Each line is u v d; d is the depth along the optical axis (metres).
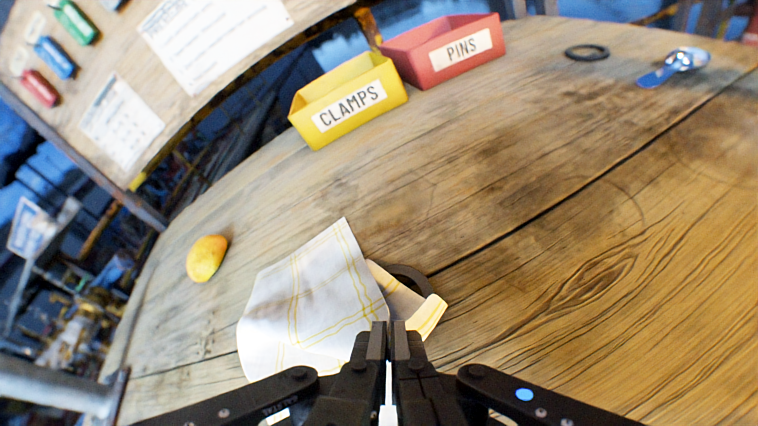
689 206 0.087
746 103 0.085
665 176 0.105
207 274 0.273
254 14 0.347
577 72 0.214
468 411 0.054
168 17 0.298
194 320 0.244
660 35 0.182
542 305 0.111
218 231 0.367
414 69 0.318
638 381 0.063
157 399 0.184
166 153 0.626
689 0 0.381
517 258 0.135
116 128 0.389
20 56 0.213
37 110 0.286
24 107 0.264
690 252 0.076
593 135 0.156
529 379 0.091
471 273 0.144
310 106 0.318
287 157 0.416
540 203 0.148
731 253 0.062
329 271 0.194
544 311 0.108
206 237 0.298
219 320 0.223
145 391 0.201
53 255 0.496
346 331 0.127
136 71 0.337
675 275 0.076
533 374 0.092
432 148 0.242
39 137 4.625
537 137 0.185
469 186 0.189
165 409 0.170
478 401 0.052
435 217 0.186
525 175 0.168
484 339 0.115
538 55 0.277
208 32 0.342
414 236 0.184
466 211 0.175
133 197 0.514
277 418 0.119
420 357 0.081
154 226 0.578
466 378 0.058
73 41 0.249
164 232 0.589
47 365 0.506
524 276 0.126
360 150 0.306
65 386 0.165
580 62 0.224
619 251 0.102
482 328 0.120
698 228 0.078
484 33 0.291
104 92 0.333
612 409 0.063
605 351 0.079
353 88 0.314
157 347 0.247
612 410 0.063
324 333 0.133
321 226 0.243
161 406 0.175
